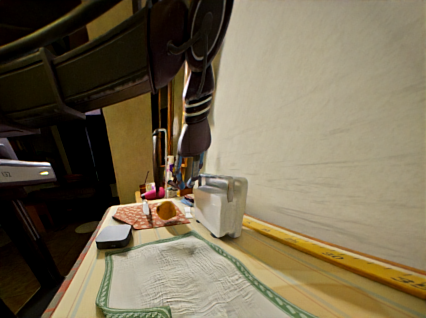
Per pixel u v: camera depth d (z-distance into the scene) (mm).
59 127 3902
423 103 236
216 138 606
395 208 252
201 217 393
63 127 3983
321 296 190
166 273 242
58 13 2170
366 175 268
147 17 232
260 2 424
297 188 345
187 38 228
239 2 486
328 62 303
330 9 307
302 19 341
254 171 442
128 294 212
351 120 279
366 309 177
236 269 231
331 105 298
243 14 471
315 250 253
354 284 204
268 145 398
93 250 344
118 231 370
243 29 469
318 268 229
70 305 209
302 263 239
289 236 295
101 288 226
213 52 230
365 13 275
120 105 1269
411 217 244
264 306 178
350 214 284
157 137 721
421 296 188
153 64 253
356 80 276
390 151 252
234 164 517
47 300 953
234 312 173
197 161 334
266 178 408
